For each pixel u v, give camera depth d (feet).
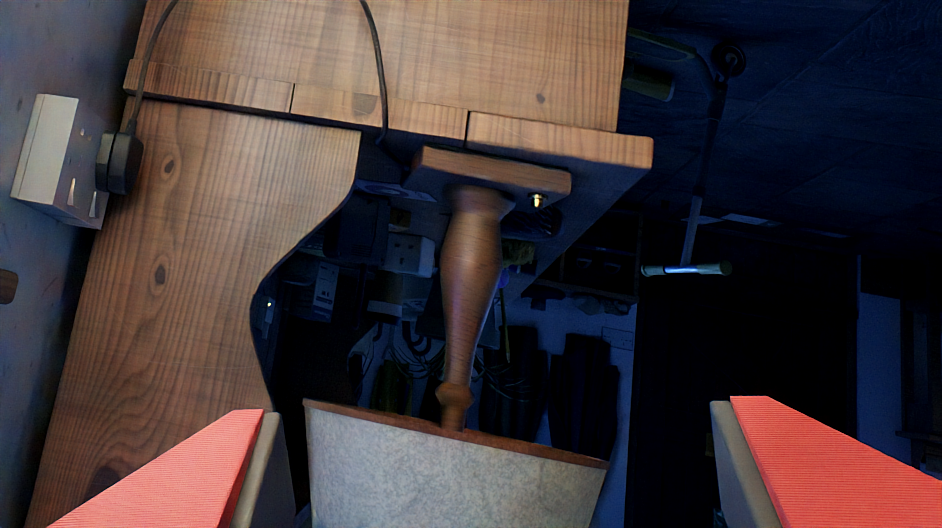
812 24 9.695
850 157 13.472
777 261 19.119
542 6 3.511
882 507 0.319
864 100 11.368
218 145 3.510
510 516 3.015
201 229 3.434
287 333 8.272
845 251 18.865
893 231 16.761
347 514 3.134
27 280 3.174
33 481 3.497
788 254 19.138
